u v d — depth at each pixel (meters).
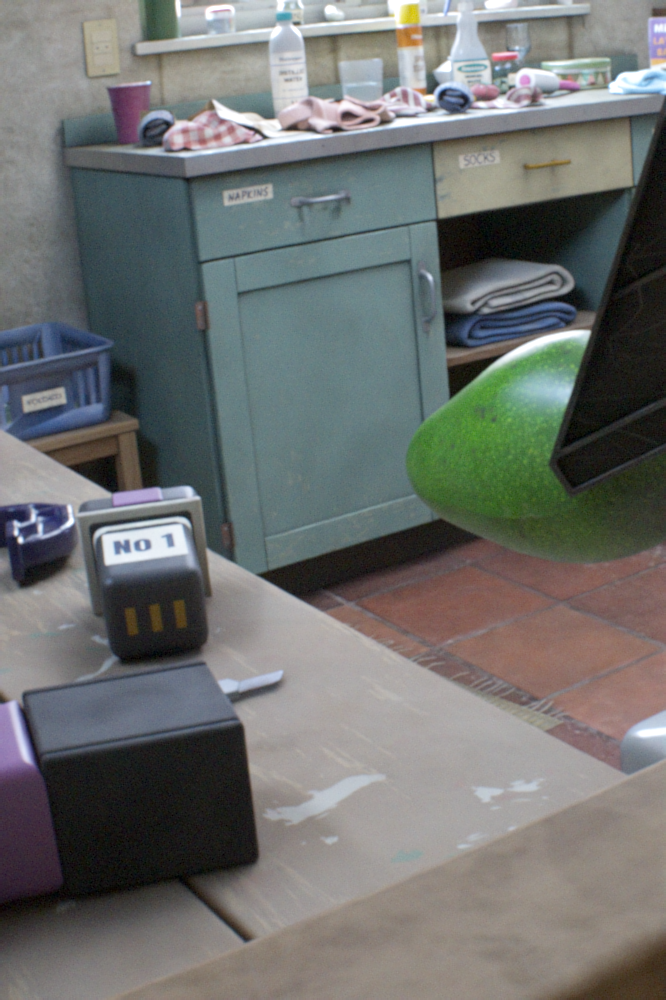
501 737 0.520
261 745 0.525
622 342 0.334
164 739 0.429
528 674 2.564
